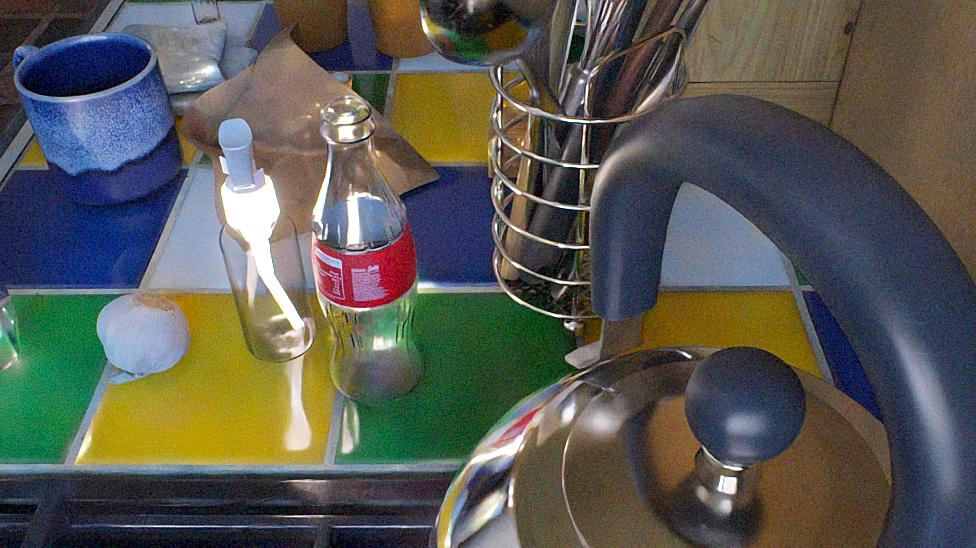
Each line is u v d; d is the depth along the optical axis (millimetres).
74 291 586
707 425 242
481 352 539
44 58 635
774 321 554
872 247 179
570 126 481
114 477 487
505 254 533
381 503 463
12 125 729
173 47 788
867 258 178
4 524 448
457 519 299
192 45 791
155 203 650
